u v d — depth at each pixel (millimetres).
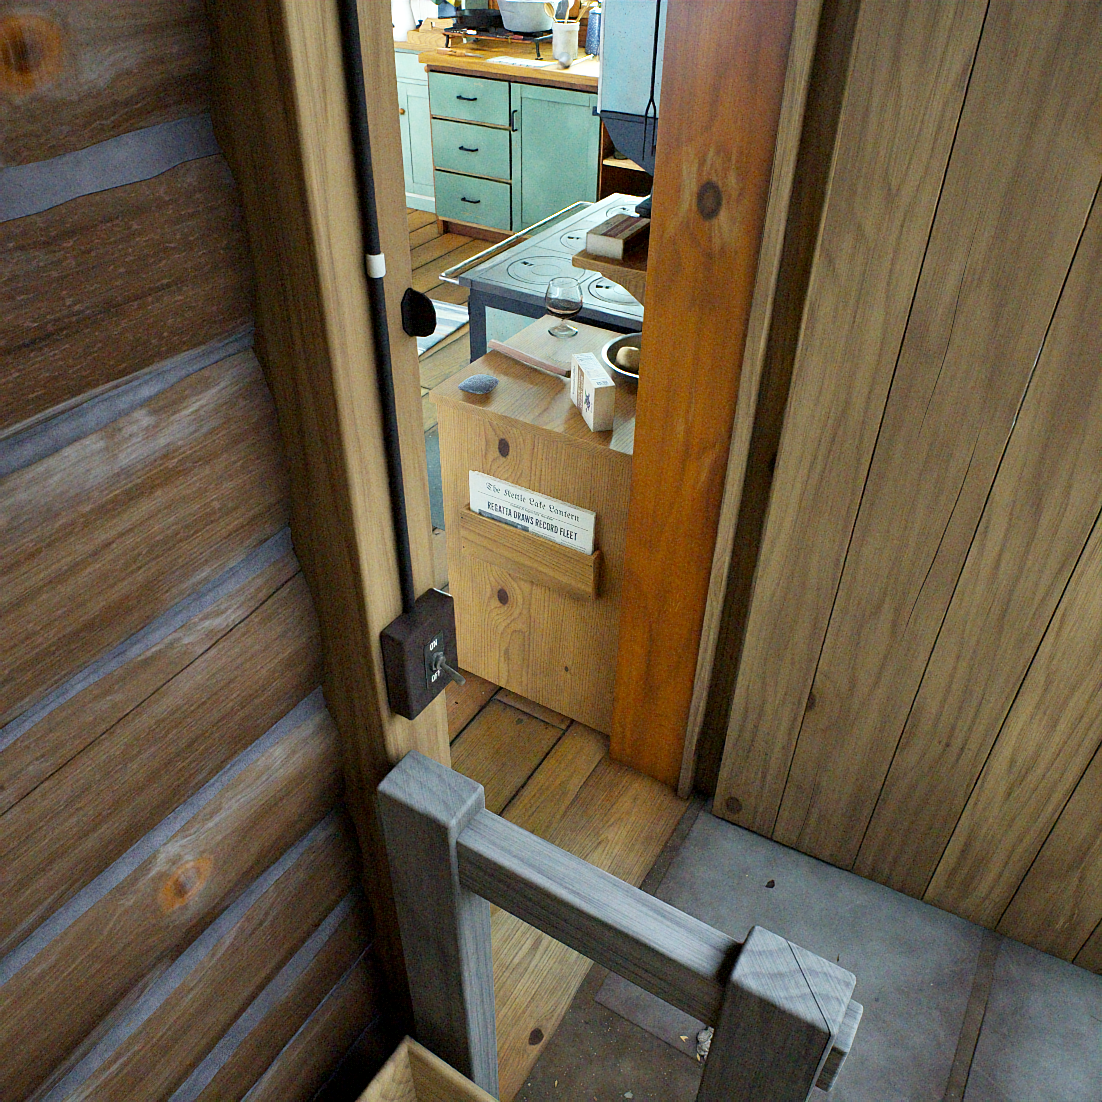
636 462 1641
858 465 1392
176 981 668
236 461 543
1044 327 1165
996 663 1460
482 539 2008
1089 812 1528
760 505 1573
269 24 413
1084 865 1592
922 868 1783
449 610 670
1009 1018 1663
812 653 1628
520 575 2005
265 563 608
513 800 2039
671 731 1970
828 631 1585
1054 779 1526
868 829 1796
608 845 1946
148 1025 650
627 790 2058
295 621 639
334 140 455
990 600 1406
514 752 2147
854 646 1576
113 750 533
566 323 2168
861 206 1192
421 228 5050
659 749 2022
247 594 601
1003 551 1354
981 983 1717
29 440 432
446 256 4712
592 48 4416
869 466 1387
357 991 928
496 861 656
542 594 2048
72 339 426
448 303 4197
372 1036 1012
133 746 544
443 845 673
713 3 1182
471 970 792
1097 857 1569
